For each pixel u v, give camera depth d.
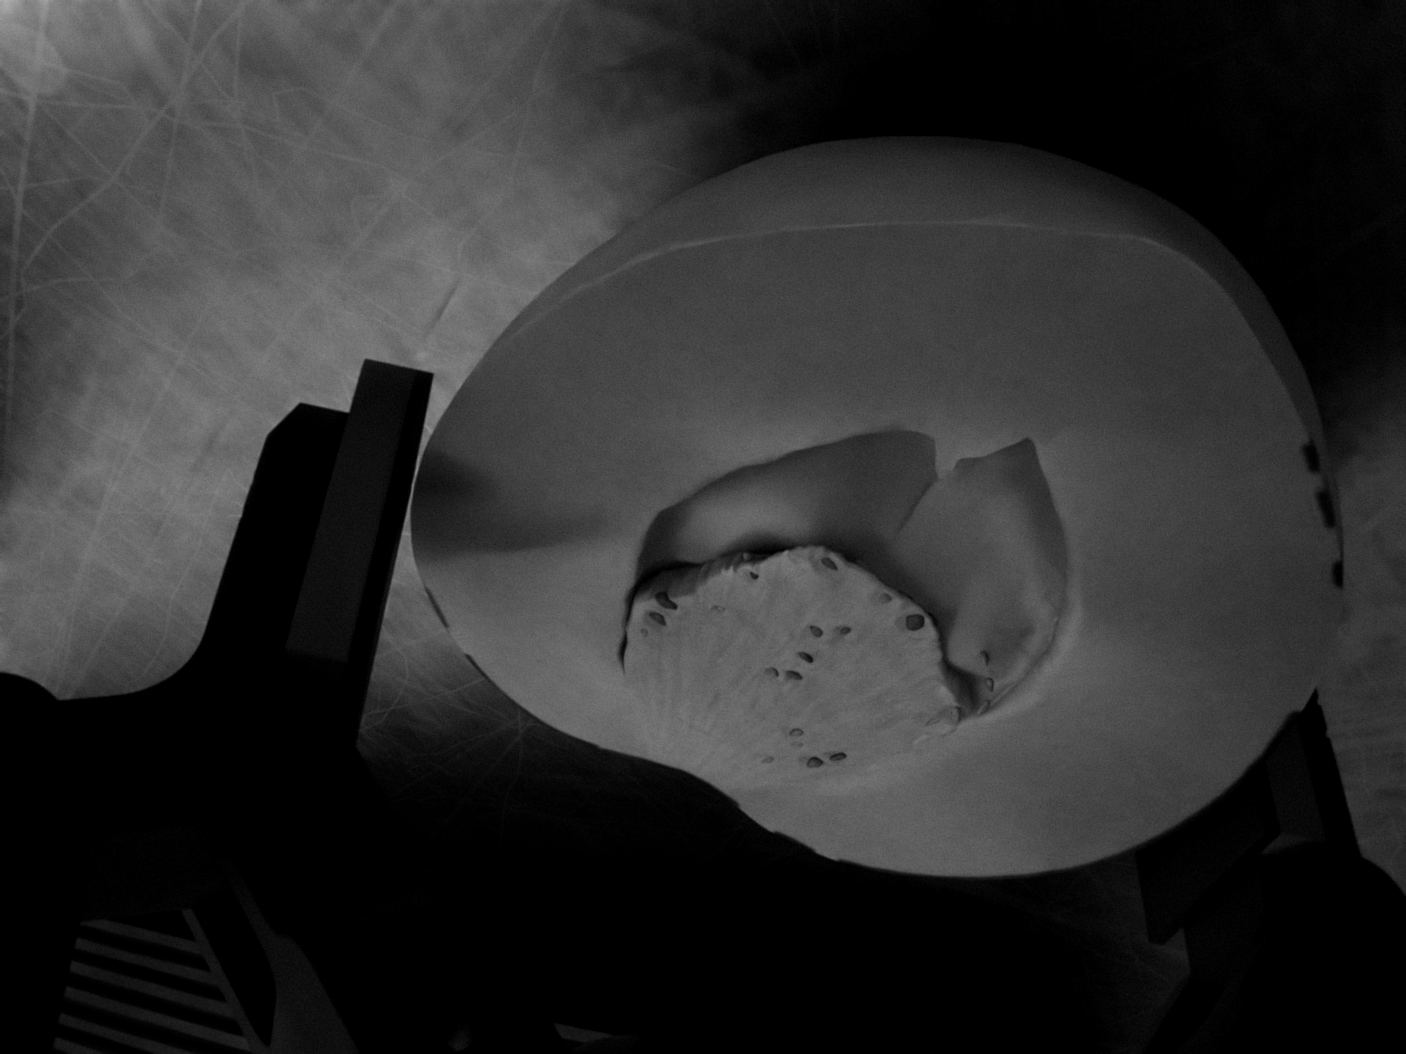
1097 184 0.100
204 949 0.123
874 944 0.285
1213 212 0.134
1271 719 0.127
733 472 0.132
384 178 0.165
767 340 0.111
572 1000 0.344
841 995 0.312
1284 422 0.101
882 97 0.136
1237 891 0.138
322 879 0.106
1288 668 0.121
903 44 0.131
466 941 0.101
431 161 0.161
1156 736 0.135
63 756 0.107
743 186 0.110
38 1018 0.112
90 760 0.112
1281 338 0.101
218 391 0.210
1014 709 0.139
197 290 0.193
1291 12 0.116
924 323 0.105
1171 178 0.132
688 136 0.147
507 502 0.139
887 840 0.168
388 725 0.279
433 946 0.100
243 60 0.158
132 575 0.266
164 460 0.230
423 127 0.157
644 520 0.134
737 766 0.165
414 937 0.100
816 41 0.134
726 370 0.115
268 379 0.203
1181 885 0.146
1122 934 0.250
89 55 0.165
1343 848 0.140
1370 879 0.132
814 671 0.144
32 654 0.313
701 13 0.135
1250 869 0.137
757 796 0.169
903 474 0.129
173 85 0.164
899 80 0.134
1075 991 0.274
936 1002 0.299
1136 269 0.095
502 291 0.174
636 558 0.140
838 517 0.131
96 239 0.191
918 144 0.110
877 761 0.154
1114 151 0.132
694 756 0.166
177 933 0.376
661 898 0.301
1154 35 0.122
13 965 0.096
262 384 0.205
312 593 0.123
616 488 0.132
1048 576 0.129
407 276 0.177
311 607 0.122
